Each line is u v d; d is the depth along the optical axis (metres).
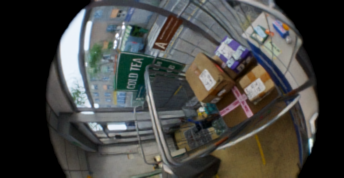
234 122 0.595
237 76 0.587
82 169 0.691
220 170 1.653
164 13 0.409
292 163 0.379
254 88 0.388
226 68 0.639
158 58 0.769
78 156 0.771
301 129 0.278
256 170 0.996
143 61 0.732
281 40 0.277
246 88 0.427
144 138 2.542
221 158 1.689
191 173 1.166
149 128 2.228
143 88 0.813
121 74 0.735
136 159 2.071
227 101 0.646
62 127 0.359
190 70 0.678
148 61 0.754
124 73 0.743
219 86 0.517
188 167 1.341
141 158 2.168
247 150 1.260
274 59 0.400
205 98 0.585
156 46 0.527
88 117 0.751
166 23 0.406
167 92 0.978
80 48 0.272
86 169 0.872
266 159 0.904
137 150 2.248
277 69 0.447
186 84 0.964
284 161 0.566
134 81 0.883
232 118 0.609
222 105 0.681
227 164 1.545
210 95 0.569
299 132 0.342
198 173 1.189
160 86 0.858
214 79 0.514
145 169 2.021
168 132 2.951
